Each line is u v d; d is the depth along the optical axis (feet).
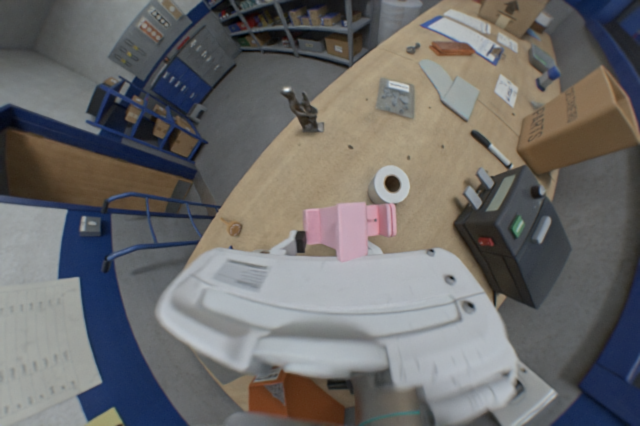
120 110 3.236
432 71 0.646
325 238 0.436
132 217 1.908
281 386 0.627
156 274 1.663
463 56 0.519
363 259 0.261
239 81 6.100
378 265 0.237
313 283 0.228
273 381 0.597
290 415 0.355
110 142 2.208
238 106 5.622
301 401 0.470
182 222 3.117
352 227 0.275
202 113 6.818
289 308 0.192
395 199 0.567
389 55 0.803
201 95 6.641
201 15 3.598
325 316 0.172
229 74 6.736
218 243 1.102
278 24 3.641
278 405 0.568
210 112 6.463
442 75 0.613
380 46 0.839
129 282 1.182
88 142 1.617
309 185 0.906
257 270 0.268
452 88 0.574
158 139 4.488
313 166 0.913
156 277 1.626
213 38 4.434
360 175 0.808
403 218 0.690
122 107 3.391
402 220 0.691
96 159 1.981
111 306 0.764
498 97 0.407
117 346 0.521
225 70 6.430
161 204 5.023
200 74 5.609
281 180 0.975
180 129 4.425
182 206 6.053
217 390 0.875
